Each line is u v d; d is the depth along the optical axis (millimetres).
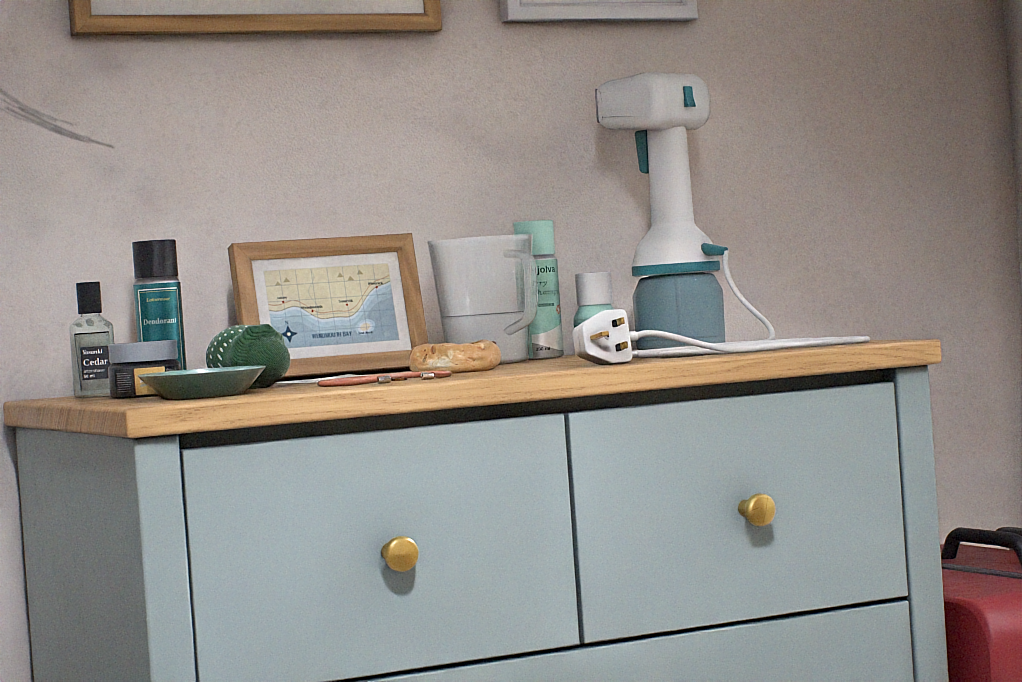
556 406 1948
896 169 2629
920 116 2645
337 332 2194
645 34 2481
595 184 2450
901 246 2631
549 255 2320
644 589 1961
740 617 2005
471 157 2384
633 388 1944
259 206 2278
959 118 2671
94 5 2189
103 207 2206
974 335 2676
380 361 2197
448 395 1865
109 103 2210
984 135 2687
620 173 2465
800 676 2032
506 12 2388
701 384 1975
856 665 2059
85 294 2075
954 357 2662
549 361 2218
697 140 2509
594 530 1940
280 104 2289
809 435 2040
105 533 1863
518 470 1908
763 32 2550
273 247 2188
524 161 2412
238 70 2270
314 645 1824
